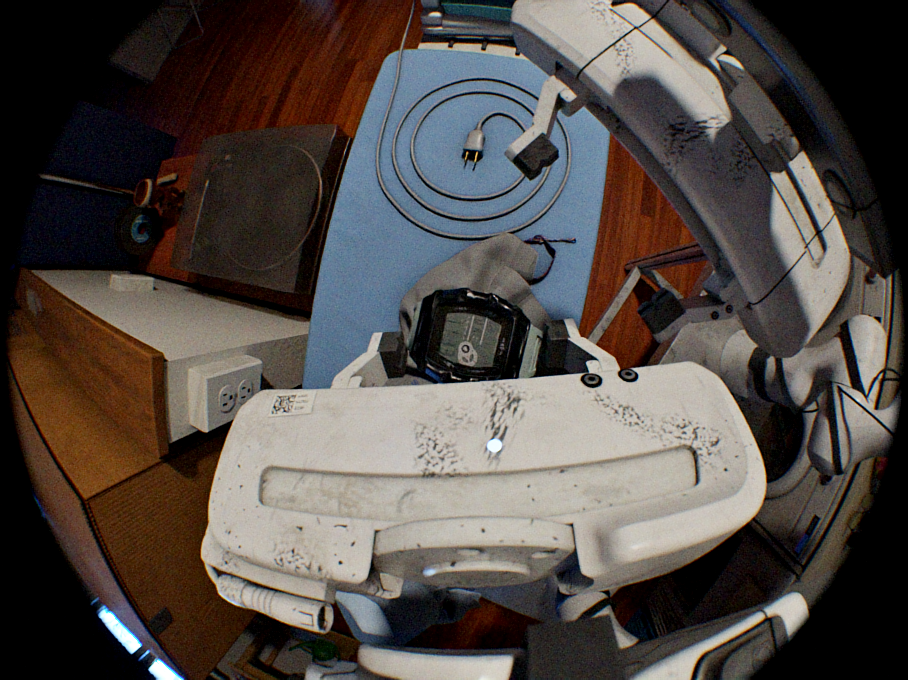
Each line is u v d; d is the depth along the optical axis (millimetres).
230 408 355
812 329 89
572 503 83
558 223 401
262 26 1243
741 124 79
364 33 1203
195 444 354
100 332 256
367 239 429
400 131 409
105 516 178
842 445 209
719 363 573
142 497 245
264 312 712
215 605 355
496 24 349
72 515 161
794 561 459
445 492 92
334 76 1248
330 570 72
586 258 402
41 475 185
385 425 110
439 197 414
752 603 511
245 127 1324
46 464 164
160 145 785
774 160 78
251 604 70
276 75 1275
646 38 78
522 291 397
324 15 1204
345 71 1240
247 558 75
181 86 1347
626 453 90
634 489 82
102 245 674
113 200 661
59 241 468
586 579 75
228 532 78
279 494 93
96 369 265
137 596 188
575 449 94
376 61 1220
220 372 333
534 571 85
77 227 532
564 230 401
